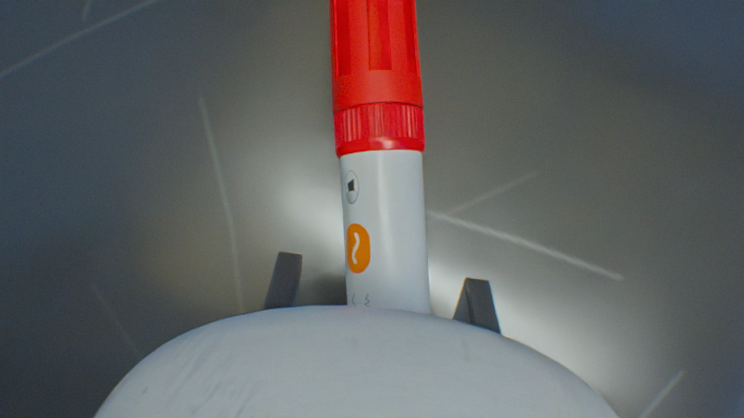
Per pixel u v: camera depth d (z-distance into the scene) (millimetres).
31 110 170
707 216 174
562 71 175
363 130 148
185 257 169
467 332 68
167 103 171
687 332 172
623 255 172
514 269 171
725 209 174
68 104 171
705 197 174
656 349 171
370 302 148
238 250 170
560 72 175
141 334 168
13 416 165
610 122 174
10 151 170
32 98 171
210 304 169
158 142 171
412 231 150
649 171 174
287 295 89
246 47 173
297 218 171
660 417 170
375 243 147
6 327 167
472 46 175
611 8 176
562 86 175
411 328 65
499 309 171
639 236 173
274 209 171
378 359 60
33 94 171
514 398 59
